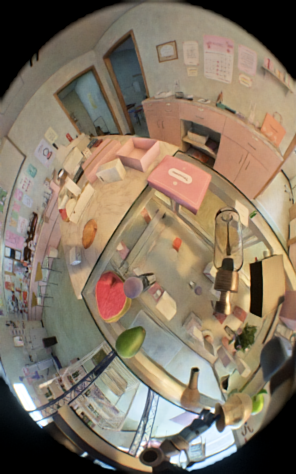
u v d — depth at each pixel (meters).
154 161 0.311
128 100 1.873
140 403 0.544
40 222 1.069
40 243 1.151
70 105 1.214
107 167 0.275
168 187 0.238
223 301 0.117
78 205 0.304
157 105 0.795
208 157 1.237
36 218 1.106
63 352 1.011
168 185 0.239
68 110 1.292
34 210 1.032
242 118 0.329
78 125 2.051
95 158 0.362
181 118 0.789
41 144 0.602
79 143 0.564
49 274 1.727
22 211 0.711
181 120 0.833
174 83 0.588
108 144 0.369
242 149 0.522
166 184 0.241
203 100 0.489
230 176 0.879
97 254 0.271
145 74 0.581
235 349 0.101
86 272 0.266
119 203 0.296
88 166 0.361
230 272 0.118
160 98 0.726
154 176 0.258
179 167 0.248
